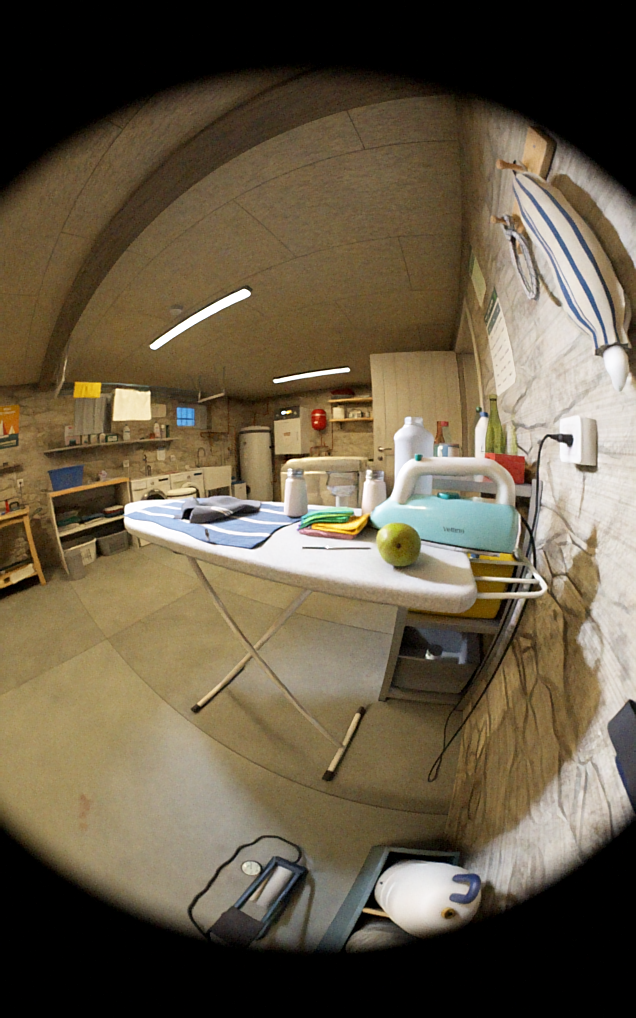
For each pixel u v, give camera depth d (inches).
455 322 59.88
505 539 11.86
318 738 27.25
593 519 9.75
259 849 7.89
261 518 22.89
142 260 25.71
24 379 44.71
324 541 16.78
